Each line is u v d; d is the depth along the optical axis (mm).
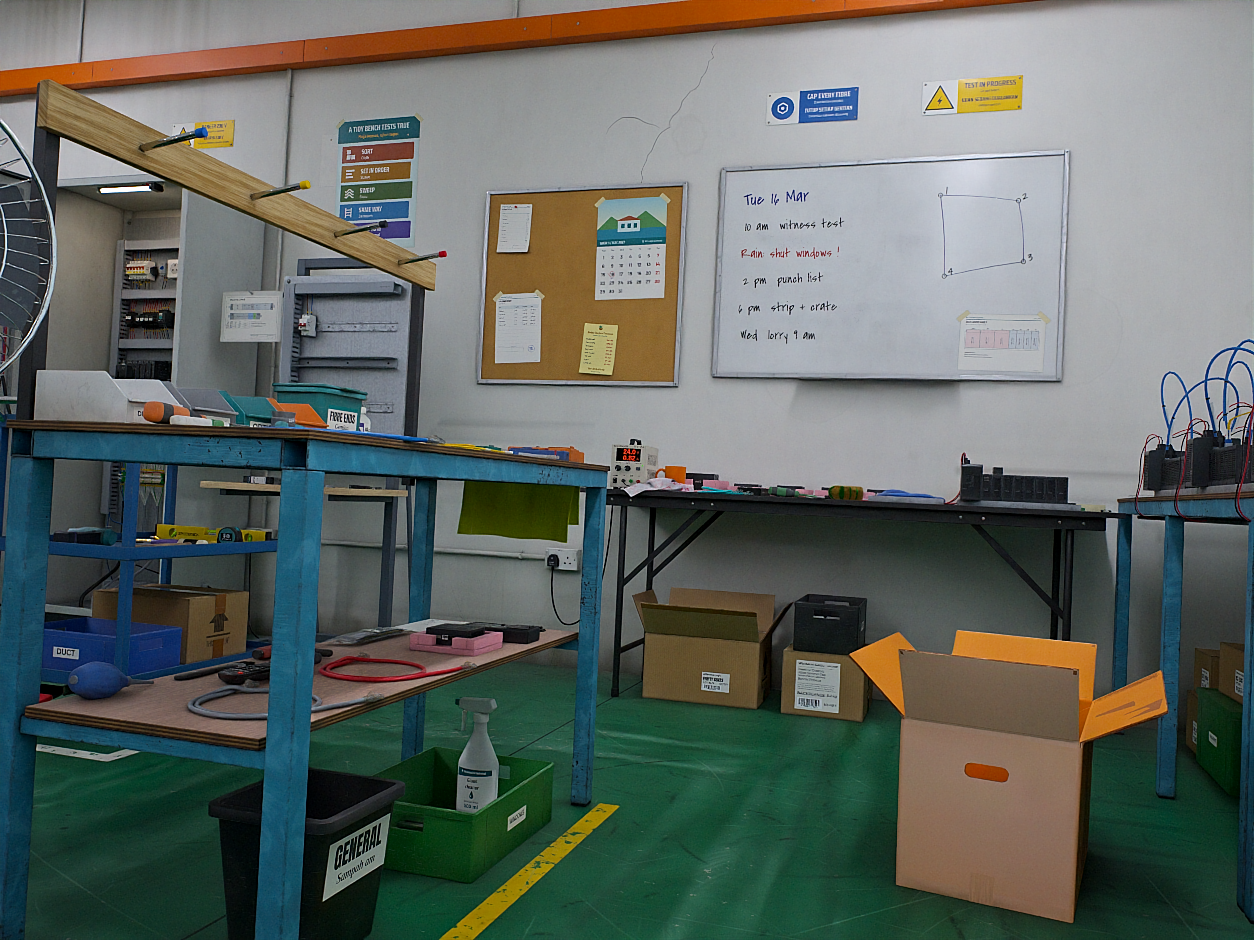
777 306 4008
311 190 4690
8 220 1238
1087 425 3666
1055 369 3695
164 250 4806
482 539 4363
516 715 3286
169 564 3486
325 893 1502
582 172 4291
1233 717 2734
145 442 1368
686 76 4171
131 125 1609
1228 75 3574
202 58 4813
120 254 4828
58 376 1457
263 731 1341
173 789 2352
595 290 4239
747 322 4042
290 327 4183
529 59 4386
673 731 3169
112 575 4845
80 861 1897
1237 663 2897
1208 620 3526
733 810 2398
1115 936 1784
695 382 4108
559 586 4249
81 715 1387
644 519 4150
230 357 4545
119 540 3293
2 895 1411
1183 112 3613
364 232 2251
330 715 1452
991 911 1869
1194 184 3593
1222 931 1828
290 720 1283
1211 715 2952
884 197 3901
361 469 1409
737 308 4056
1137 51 3666
